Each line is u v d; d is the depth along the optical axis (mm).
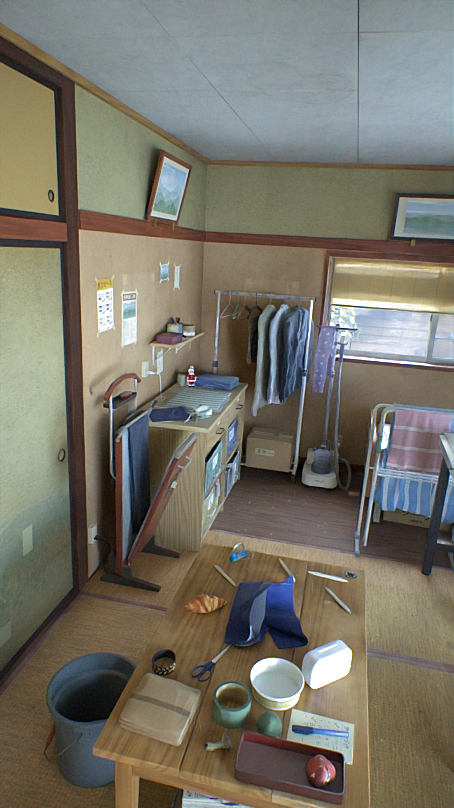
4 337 1971
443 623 2713
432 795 1838
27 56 1876
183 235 3727
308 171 4003
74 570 2758
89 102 2340
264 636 1538
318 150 3504
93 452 2788
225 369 4579
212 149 3688
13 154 1899
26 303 2080
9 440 2077
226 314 4444
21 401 2124
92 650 2398
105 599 2747
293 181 4046
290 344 3994
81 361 2521
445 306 4077
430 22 1532
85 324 2541
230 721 1230
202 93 2366
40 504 2356
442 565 3231
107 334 2786
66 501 2587
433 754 1990
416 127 2751
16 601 2259
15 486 2153
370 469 3566
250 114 2680
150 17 1608
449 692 2280
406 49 1737
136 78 2208
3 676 2228
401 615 2756
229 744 1168
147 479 2969
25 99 1929
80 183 2346
